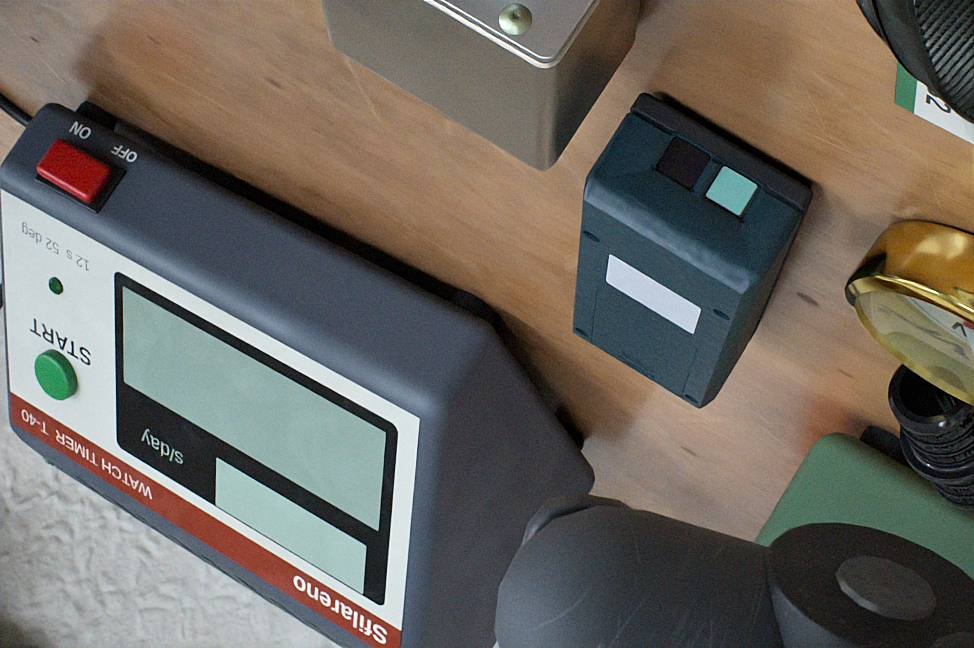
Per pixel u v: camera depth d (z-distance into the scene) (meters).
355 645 0.653
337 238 0.639
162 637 0.833
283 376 0.617
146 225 0.638
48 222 0.658
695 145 0.375
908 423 0.397
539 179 0.468
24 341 0.694
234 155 0.621
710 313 0.392
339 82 0.492
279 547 0.653
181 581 0.841
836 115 0.343
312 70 0.496
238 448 0.645
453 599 0.639
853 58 0.320
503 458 0.627
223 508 0.662
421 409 0.587
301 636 0.818
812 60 0.330
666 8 0.345
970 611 0.165
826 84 0.335
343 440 0.612
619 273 0.404
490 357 0.594
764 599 0.162
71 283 0.664
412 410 0.589
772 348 0.478
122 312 0.653
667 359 0.441
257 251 0.622
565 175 0.455
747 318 0.395
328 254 0.614
